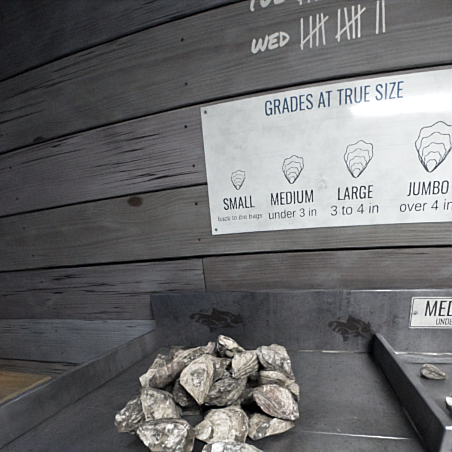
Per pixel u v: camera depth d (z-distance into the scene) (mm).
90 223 659
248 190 554
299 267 588
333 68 453
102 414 374
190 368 327
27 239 718
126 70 522
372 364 505
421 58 421
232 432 292
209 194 573
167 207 604
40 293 773
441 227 503
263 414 319
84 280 722
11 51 553
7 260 760
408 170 482
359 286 574
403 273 546
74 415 373
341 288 584
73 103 567
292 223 558
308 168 517
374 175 497
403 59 427
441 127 448
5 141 632
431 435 268
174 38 485
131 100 541
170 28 481
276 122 500
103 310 741
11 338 871
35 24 524
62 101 570
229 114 512
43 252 721
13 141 628
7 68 569
